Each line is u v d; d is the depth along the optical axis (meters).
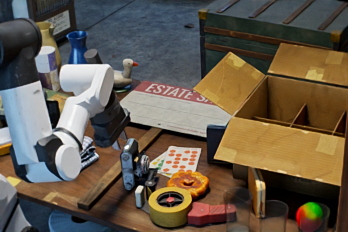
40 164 1.432
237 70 2.002
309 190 1.831
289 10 3.730
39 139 1.393
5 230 1.777
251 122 1.799
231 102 1.876
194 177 1.879
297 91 2.023
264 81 2.027
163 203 1.767
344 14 3.651
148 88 2.400
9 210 1.794
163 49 4.611
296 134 1.743
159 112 2.243
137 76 4.260
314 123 2.048
